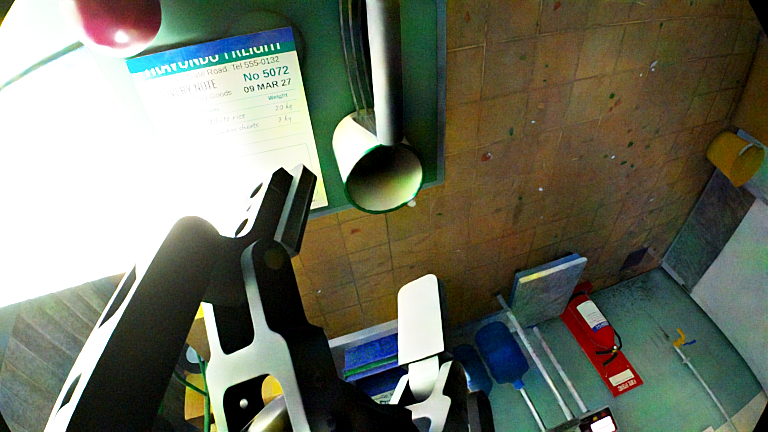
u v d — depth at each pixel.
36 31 0.249
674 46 1.358
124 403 0.051
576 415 2.115
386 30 0.244
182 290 0.067
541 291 2.170
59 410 0.054
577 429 1.964
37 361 0.890
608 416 1.979
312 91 0.359
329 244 1.562
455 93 1.248
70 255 0.399
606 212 2.010
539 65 1.262
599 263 2.400
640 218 2.175
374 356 1.800
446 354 0.139
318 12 0.313
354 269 1.719
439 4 0.338
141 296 0.061
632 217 2.136
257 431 0.078
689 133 1.763
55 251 0.389
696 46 1.387
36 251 0.378
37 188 0.333
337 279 1.733
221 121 0.351
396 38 0.251
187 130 0.346
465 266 1.960
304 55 0.334
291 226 0.101
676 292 2.609
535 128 1.452
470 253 1.894
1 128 0.283
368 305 1.949
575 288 2.487
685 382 2.134
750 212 1.878
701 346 2.280
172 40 0.293
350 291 1.823
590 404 2.148
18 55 0.254
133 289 0.062
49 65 0.268
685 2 1.227
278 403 0.085
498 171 1.555
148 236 0.412
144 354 0.057
